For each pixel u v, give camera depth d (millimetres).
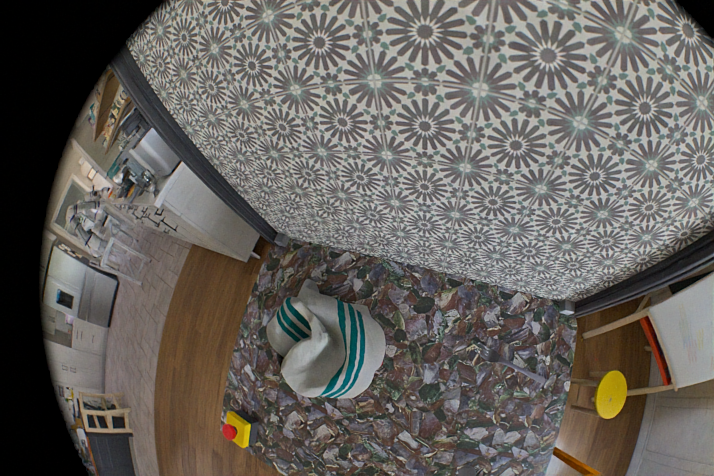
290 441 371
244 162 248
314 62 110
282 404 400
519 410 395
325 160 235
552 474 888
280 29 72
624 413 963
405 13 71
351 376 318
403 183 252
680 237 146
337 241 477
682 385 523
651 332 740
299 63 109
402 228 358
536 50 77
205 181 261
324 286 488
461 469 142
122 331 1123
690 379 477
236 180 298
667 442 585
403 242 405
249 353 435
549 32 60
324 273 498
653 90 52
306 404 403
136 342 1103
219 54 72
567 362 422
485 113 141
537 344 438
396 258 488
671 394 746
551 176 177
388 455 370
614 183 147
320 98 148
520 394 406
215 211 878
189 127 157
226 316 1232
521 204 230
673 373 585
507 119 139
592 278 323
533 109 122
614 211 178
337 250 516
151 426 814
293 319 340
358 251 504
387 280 490
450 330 454
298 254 516
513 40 76
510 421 388
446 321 460
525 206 230
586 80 80
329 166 245
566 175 168
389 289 483
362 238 432
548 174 177
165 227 1084
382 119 169
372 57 108
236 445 934
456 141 177
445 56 101
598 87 79
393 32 87
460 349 441
